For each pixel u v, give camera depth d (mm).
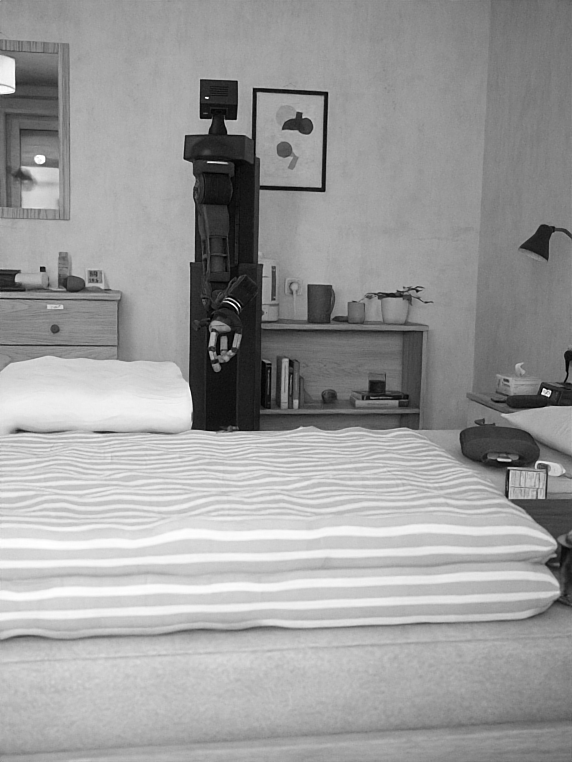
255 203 3162
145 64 4078
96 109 4068
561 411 2687
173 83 4107
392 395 4201
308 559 1291
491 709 1327
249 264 3164
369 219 4331
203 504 1354
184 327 4253
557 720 1347
